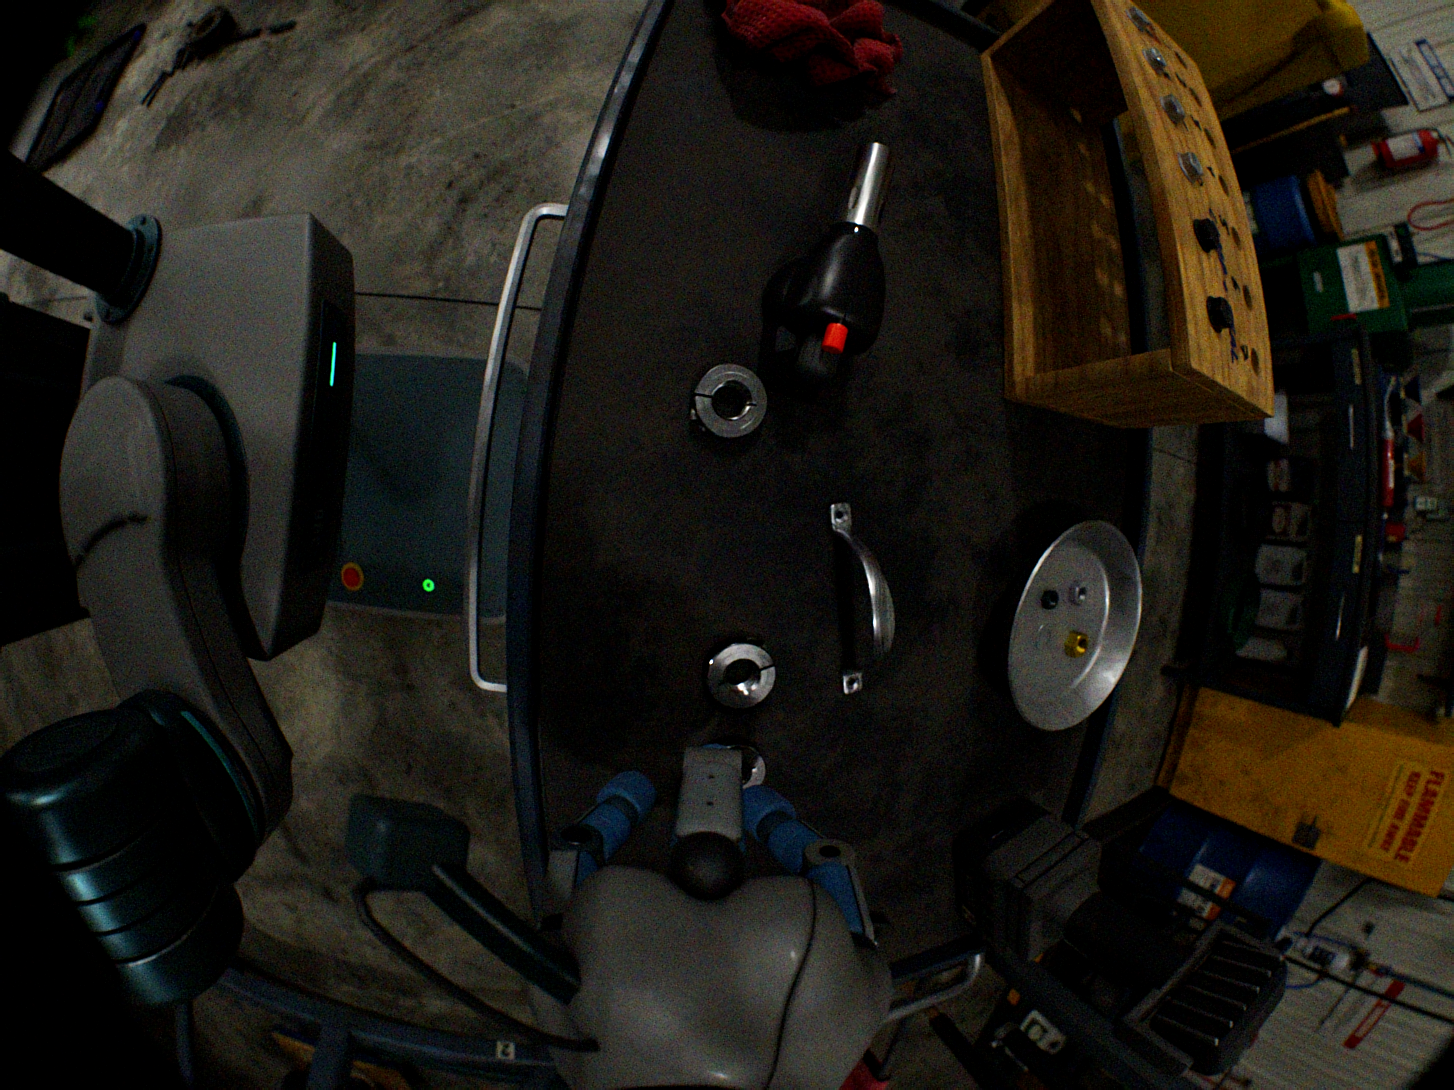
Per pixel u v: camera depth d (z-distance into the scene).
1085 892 0.244
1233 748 1.521
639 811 0.202
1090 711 0.326
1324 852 0.926
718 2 0.254
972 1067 0.309
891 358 0.300
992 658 0.334
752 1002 0.077
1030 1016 1.516
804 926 0.094
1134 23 0.214
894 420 0.301
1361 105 0.949
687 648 0.259
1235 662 1.789
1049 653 0.336
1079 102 0.354
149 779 0.062
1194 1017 0.117
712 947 0.088
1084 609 0.349
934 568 0.313
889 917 0.312
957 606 0.321
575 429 0.238
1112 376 0.246
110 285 0.105
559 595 0.235
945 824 0.326
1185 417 0.302
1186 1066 0.090
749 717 0.271
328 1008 0.461
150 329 0.145
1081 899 0.240
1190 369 0.202
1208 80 0.862
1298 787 1.164
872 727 0.300
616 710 0.245
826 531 0.286
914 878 0.318
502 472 0.747
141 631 0.105
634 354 0.248
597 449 0.242
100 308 0.109
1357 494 1.082
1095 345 0.356
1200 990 0.131
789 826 0.193
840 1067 0.067
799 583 0.281
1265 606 1.736
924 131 0.312
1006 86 0.332
